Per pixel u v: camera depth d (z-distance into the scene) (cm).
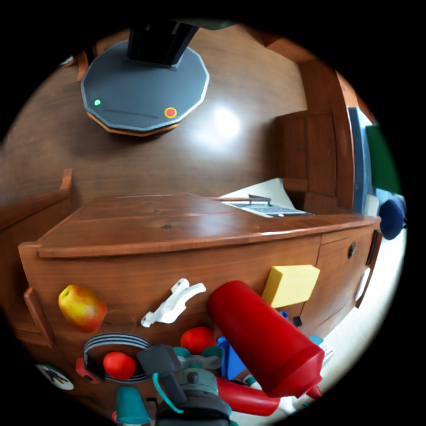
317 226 31.1
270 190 114.3
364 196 61.2
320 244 35.5
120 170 90.3
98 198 80.6
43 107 63.3
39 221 47.9
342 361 42.1
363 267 52.3
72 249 19.1
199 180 104.5
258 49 90.3
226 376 34.9
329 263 39.0
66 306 17.1
